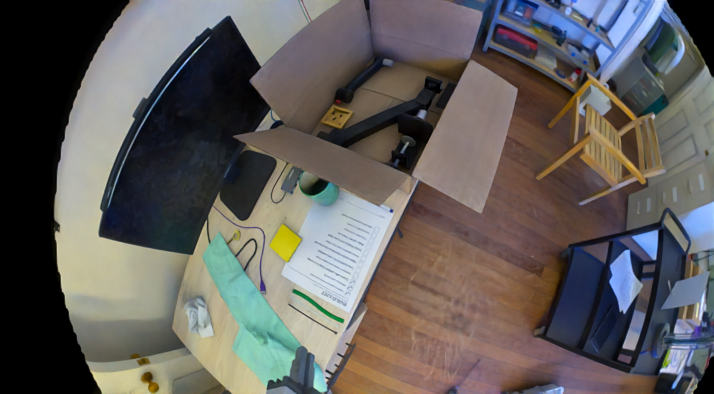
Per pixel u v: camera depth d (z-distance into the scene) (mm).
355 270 552
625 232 698
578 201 1342
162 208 322
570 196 1352
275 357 477
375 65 651
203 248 568
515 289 1225
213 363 477
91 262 168
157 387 256
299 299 536
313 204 592
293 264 556
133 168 215
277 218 586
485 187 496
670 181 804
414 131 586
